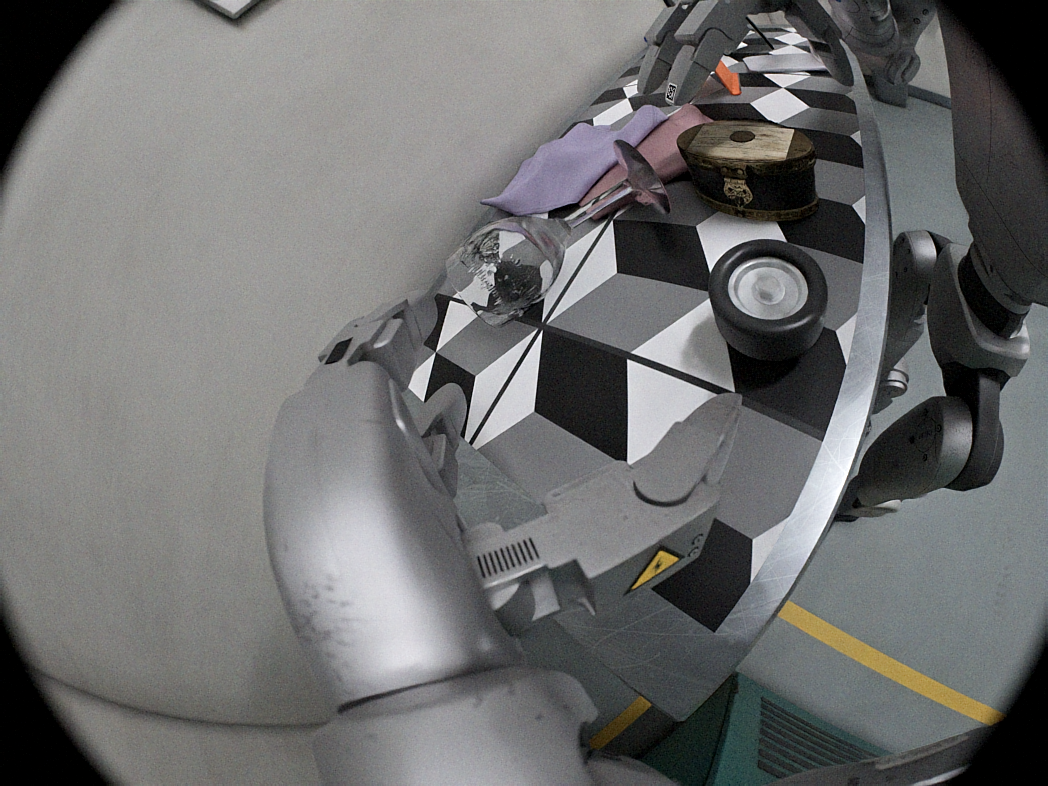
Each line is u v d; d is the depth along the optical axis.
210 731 0.265
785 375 0.143
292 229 0.286
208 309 0.250
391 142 0.312
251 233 0.255
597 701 0.761
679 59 0.112
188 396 0.258
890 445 0.236
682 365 0.181
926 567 0.362
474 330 0.311
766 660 0.562
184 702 0.243
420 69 0.279
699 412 0.091
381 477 0.055
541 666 0.916
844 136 0.142
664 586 0.141
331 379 0.075
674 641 0.126
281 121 0.216
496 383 0.265
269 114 0.202
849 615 0.474
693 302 0.191
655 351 0.195
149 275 0.182
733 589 0.121
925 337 0.537
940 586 0.301
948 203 0.441
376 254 0.364
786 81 0.195
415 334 0.144
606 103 0.379
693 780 0.213
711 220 0.203
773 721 0.316
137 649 0.183
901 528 0.466
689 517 0.063
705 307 0.185
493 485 0.229
